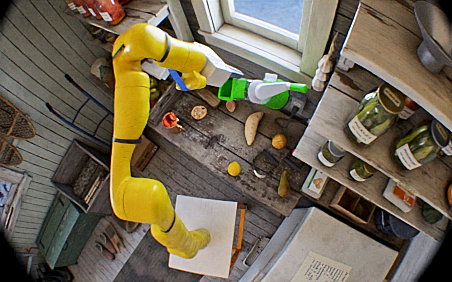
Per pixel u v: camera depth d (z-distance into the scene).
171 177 2.048
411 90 0.217
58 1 0.954
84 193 1.728
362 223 0.889
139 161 1.997
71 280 1.669
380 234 0.840
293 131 1.134
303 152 0.761
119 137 0.374
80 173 1.850
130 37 0.351
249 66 1.044
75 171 1.787
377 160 0.445
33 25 0.883
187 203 1.051
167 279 1.664
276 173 1.069
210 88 1.306
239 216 1.826
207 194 1.941
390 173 0.426
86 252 1.838
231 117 1.218
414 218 0.571
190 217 1.022
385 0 0.281
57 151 1.528
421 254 0.592
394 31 0.252
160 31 0.403
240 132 1.177
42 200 1.498
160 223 0.396
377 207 0.862
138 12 0.788
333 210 0.949
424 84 0.213
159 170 2.091
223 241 0.956
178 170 2.064
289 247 0.871
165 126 1.146
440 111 0.195
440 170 0.387
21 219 1.266
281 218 1.769
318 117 0.512
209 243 0.961
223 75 0.546
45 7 0.892
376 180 0.670
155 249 1.796
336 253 0.813
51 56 1.133
